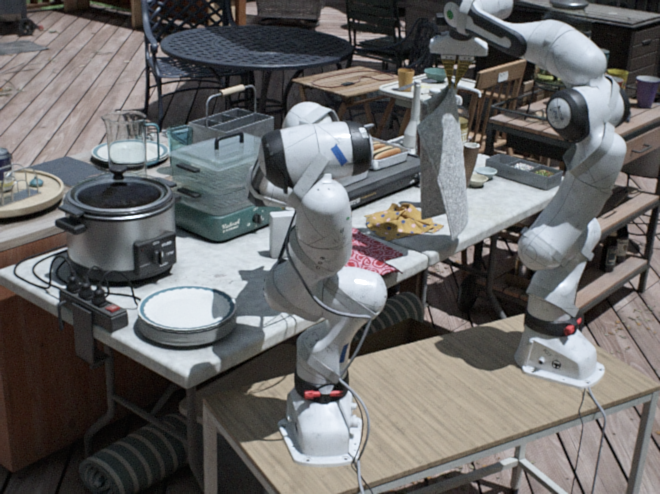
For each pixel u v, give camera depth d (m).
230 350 2.218
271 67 4.979
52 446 2.935
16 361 2.740
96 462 2.786
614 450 3.186
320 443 2.027
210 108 6.808
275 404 2.235
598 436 3.257
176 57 5.132
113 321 2.261
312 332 2.058
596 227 2.351
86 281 2.323
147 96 6.483
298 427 2.064
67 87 7.208
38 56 8.097
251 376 2.981
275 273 1.998
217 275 2.580
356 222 2.962
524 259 2.269
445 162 2.657
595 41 7.283
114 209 2.415
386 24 6.323
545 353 2.380
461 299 3.999
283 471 2.004
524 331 2.430
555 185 3.319
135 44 8.657
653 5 9.688
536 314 2.374
